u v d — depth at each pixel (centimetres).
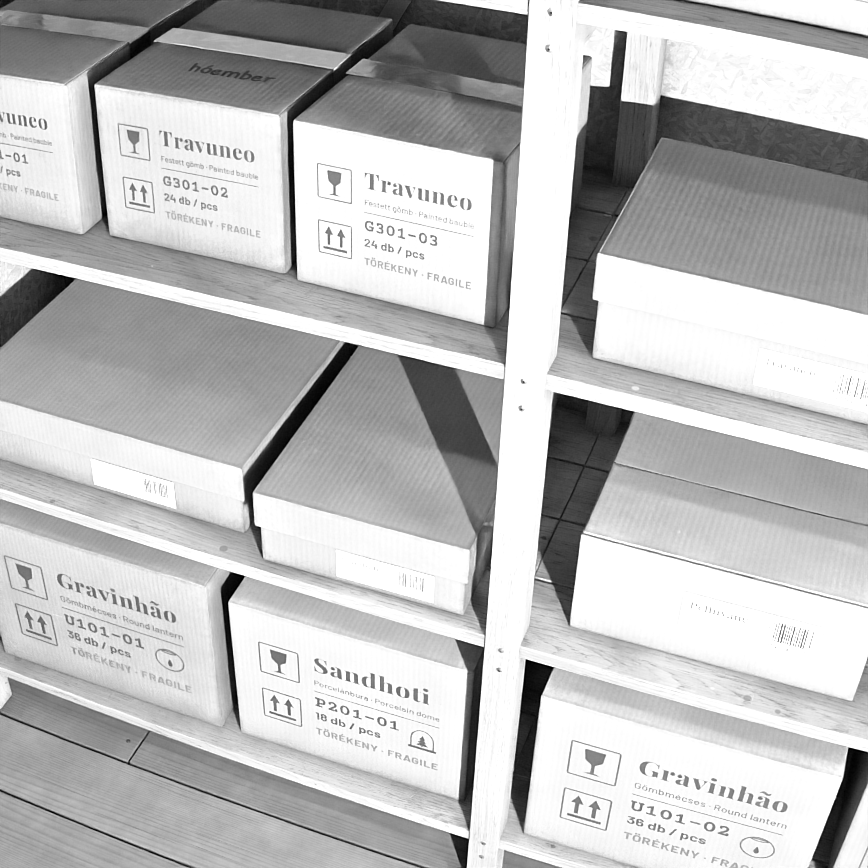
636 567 158.2
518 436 146.3
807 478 166.8
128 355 191.9
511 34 174.0
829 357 132.6
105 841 199.9
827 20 114.5
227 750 200.6
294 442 176.9
